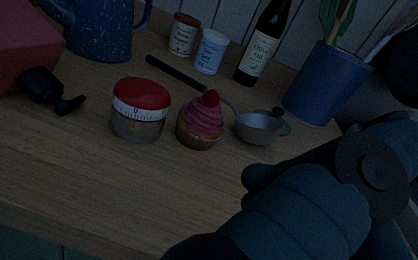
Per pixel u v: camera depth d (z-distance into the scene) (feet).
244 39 2.019
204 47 1.599
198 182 0.815
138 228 0.603
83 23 1.118
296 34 1.922
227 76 1.838
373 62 1.935
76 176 0.655
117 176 0.706
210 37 1.540
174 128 1.015
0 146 0.641
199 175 0.841
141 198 0.677
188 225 0.664
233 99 1.515
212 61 1.646
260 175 0.296
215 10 1.927
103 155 0.750
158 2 1.963
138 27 1.434
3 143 0.652
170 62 1.621
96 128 0.836
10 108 0.766
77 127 0.806
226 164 0.950
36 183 0.597
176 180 0.781
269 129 1.004
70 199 0.597
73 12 1.097
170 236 0.618
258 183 0.296
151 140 0.868
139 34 1.858
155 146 0.877
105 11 1.106
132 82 0.785
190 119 0.873
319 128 1.678
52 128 0.761
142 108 0.746
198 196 0.762
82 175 0.669
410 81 1.842
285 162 0.296
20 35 0.678
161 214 0.660
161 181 0.754
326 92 1.459
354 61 1.323
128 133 0.809
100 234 0.557
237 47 2.014
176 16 1.638
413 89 1.865
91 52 1.194
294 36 1.933
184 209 0.702
